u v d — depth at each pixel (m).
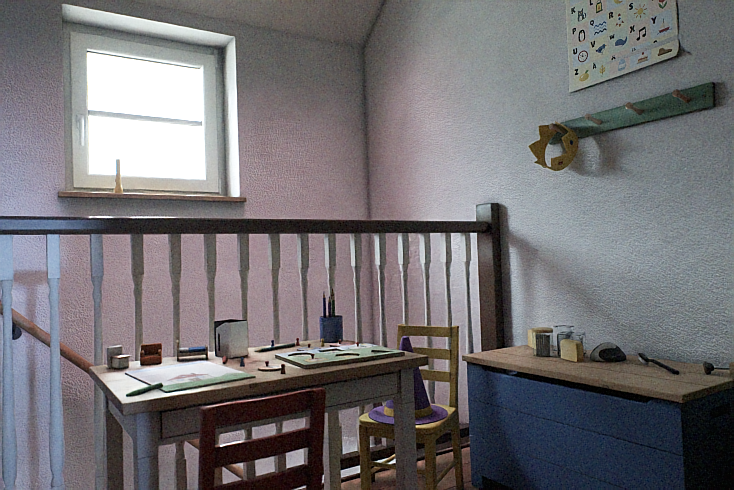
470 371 2.037
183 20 2.812
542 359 1.921
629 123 1.943
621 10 1.980
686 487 1.402
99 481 1.608
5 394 1.500
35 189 2.433
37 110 2.450
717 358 1.731
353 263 2.115
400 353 1.554
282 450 1.086
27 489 2.371
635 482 1.509
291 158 3.102
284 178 3.074
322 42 3.240
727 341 1.706
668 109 1.829
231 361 1.563
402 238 2.229
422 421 1.810
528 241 2.346
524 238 2.364
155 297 2.683
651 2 1.888
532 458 1.803
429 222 2.287
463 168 2.670
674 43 1.827
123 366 1.512
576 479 1.665
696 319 1.782
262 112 3.020
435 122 2.838
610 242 2.030
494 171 2.503
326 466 1.893
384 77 3.209
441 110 2.798
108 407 1.522
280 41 3.096
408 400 1.540
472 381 2.029
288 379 1.318
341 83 3.298
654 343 1.898
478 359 1.985
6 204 2.374
